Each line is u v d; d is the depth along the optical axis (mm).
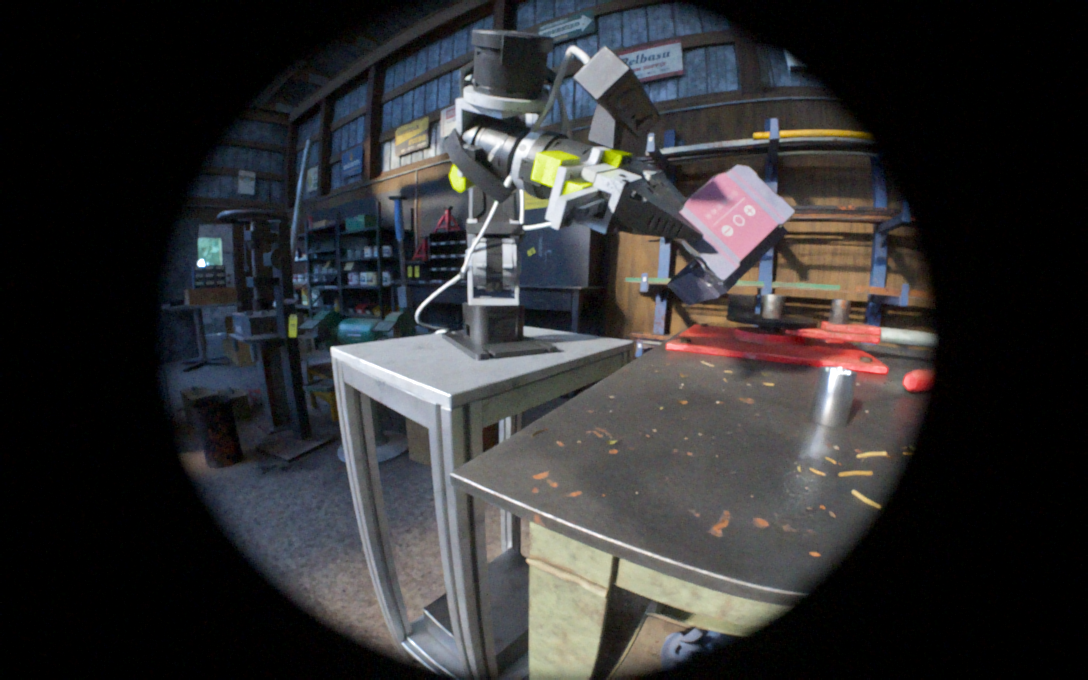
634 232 241
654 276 2554
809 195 1945
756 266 2182
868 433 221
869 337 450
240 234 5166
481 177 291
